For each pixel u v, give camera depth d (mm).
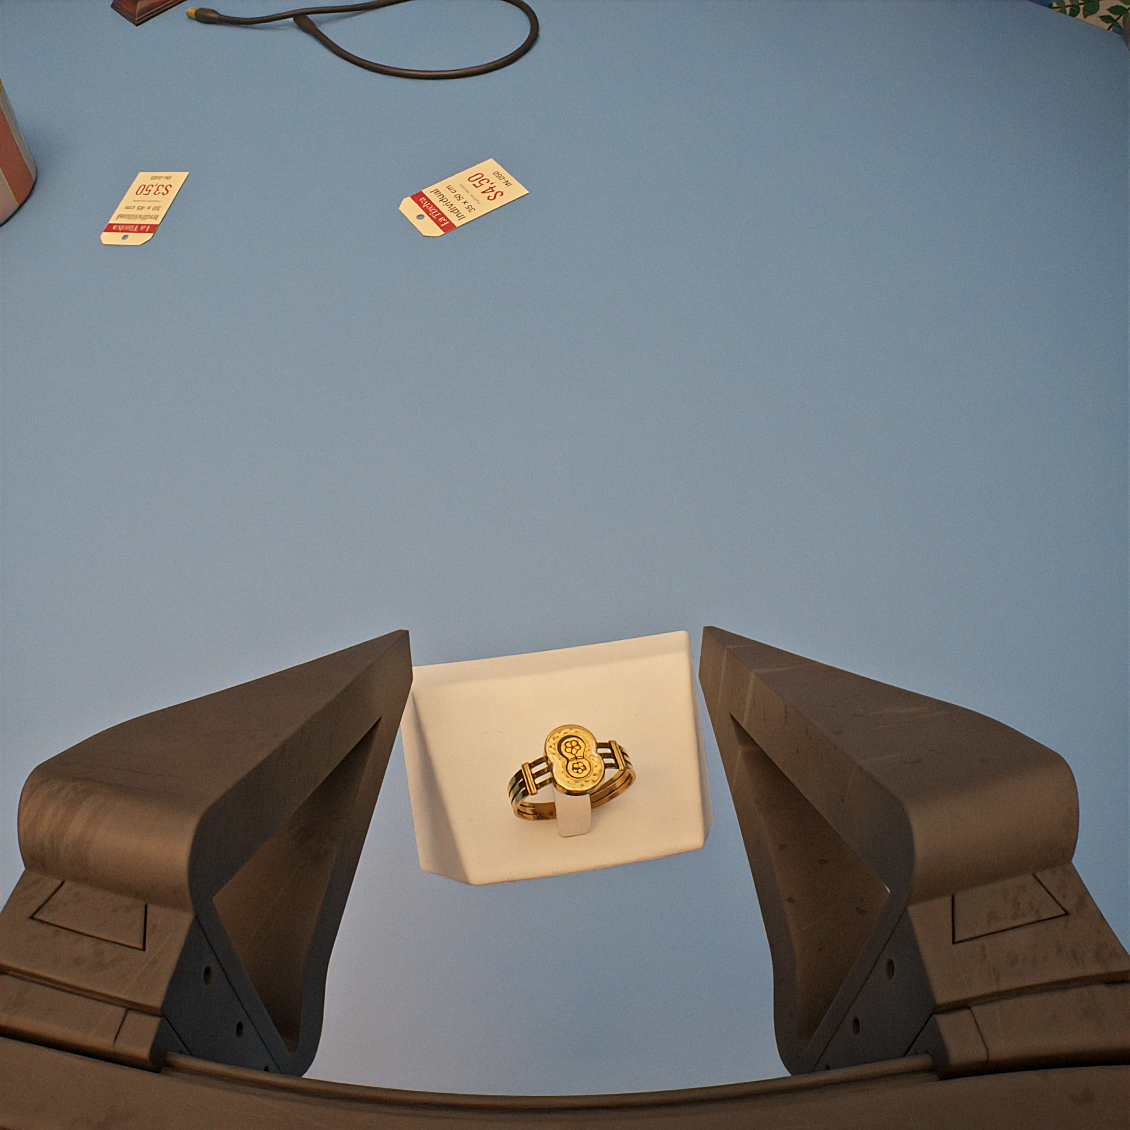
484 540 343
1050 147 480
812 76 516
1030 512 334
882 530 335
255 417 381
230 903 96
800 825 104
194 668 315
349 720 110
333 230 446
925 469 350
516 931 256
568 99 503
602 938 253
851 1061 64
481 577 334
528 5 562
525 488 355
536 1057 227
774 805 107
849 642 309
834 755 82
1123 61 560
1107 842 244
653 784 130
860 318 399
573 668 147
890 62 529
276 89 527
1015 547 325
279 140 495
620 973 245
